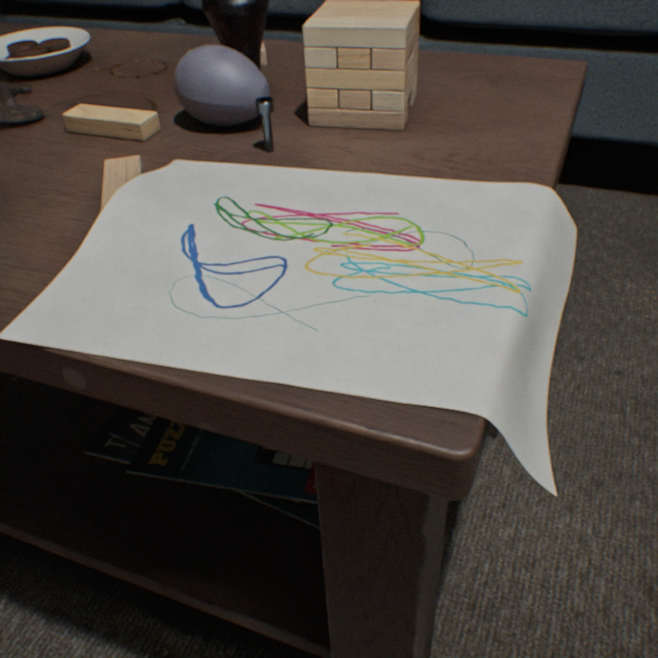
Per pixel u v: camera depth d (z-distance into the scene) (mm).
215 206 425
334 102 505
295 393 289
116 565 566
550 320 369
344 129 515
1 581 715
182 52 697
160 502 615
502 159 459
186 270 369
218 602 535
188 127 534
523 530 732
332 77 493
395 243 380
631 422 846
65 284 364
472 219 397
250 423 297
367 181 442
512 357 309
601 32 1076
